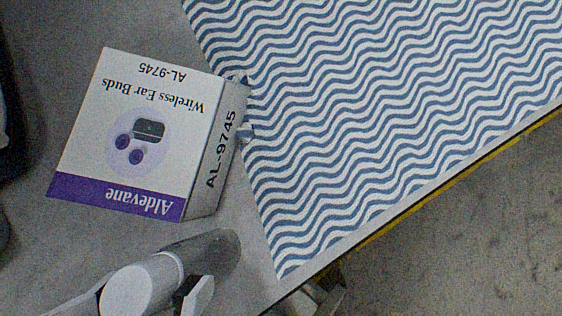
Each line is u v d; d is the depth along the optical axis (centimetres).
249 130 32.7
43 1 34.9
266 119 33.4
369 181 32.6
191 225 32.1
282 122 33.4
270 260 31.7
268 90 33.8
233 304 31.2
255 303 31.2
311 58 34.3
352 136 33.2
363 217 32.2
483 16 35.2
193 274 25.8
